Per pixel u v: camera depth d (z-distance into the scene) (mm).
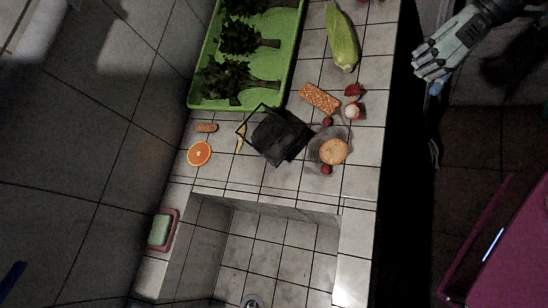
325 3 920
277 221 1004
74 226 650
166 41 843
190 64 940
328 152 742
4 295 483
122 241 762
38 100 574
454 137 1456
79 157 646
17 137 552
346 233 672
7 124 495
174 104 888
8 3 543
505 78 1271
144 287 787
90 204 677
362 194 690
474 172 1378
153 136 824
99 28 667
